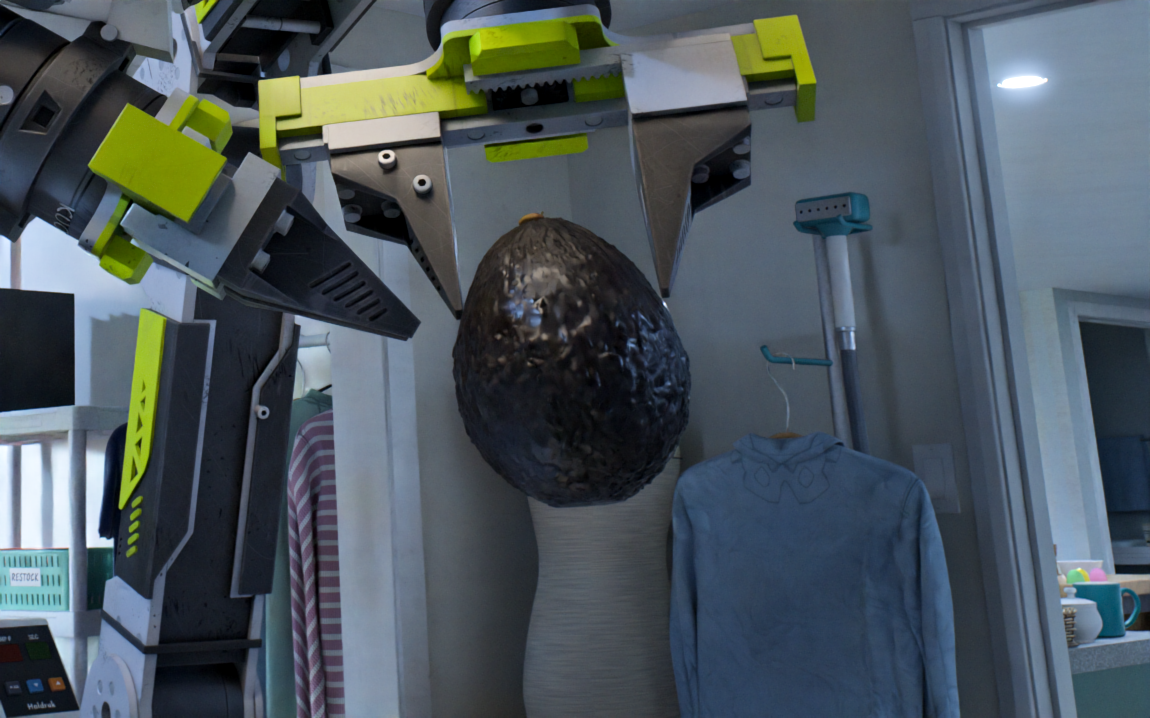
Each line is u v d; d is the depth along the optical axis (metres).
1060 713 3.025
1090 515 8.459
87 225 0.603
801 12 3.523
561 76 0.665
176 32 0.921
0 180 0.611
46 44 0.625
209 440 0.909
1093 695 3.271
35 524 4.916
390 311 0.605
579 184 3.829
